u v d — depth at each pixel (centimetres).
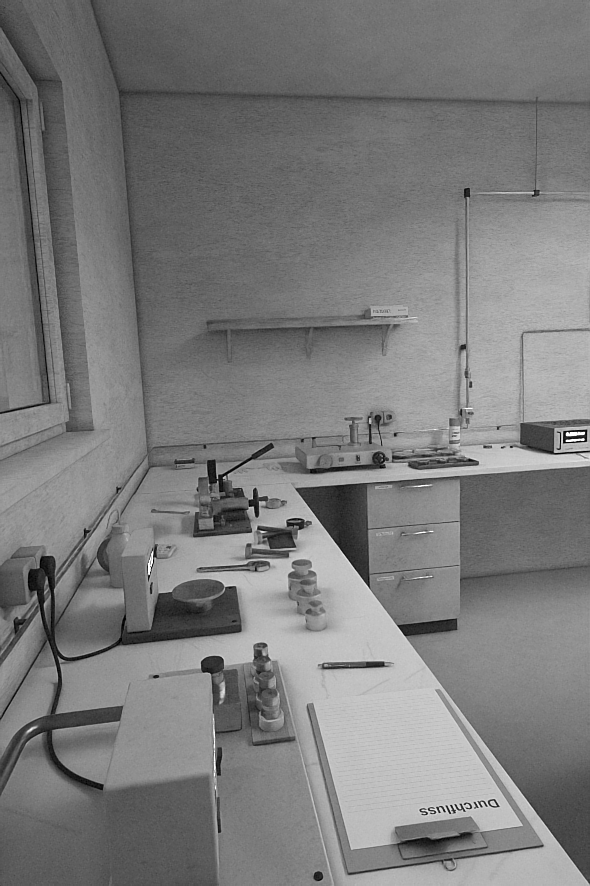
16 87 153.9
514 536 379.3
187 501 243.7
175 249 324.0
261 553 166.5
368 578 292.1
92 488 177.7
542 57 293.3
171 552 173.3
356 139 331.4
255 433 344.3
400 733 84.9
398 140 335.1
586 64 302.3
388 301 346.3
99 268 214.6
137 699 71.3
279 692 93.8
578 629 300.5
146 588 117.3
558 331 365.5
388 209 339.3
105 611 134.2
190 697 71.3
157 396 332.8
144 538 126.9
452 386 359.4
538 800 186.2
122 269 277.9
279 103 322.5
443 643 292.0
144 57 276.9
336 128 328.9
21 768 81.5
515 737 217.5
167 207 320.5
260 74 297.8
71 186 174.6
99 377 200.8
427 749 81.2
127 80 297.9
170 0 235.3
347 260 339.5
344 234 337.2
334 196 333.6
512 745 213.1
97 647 116.7
